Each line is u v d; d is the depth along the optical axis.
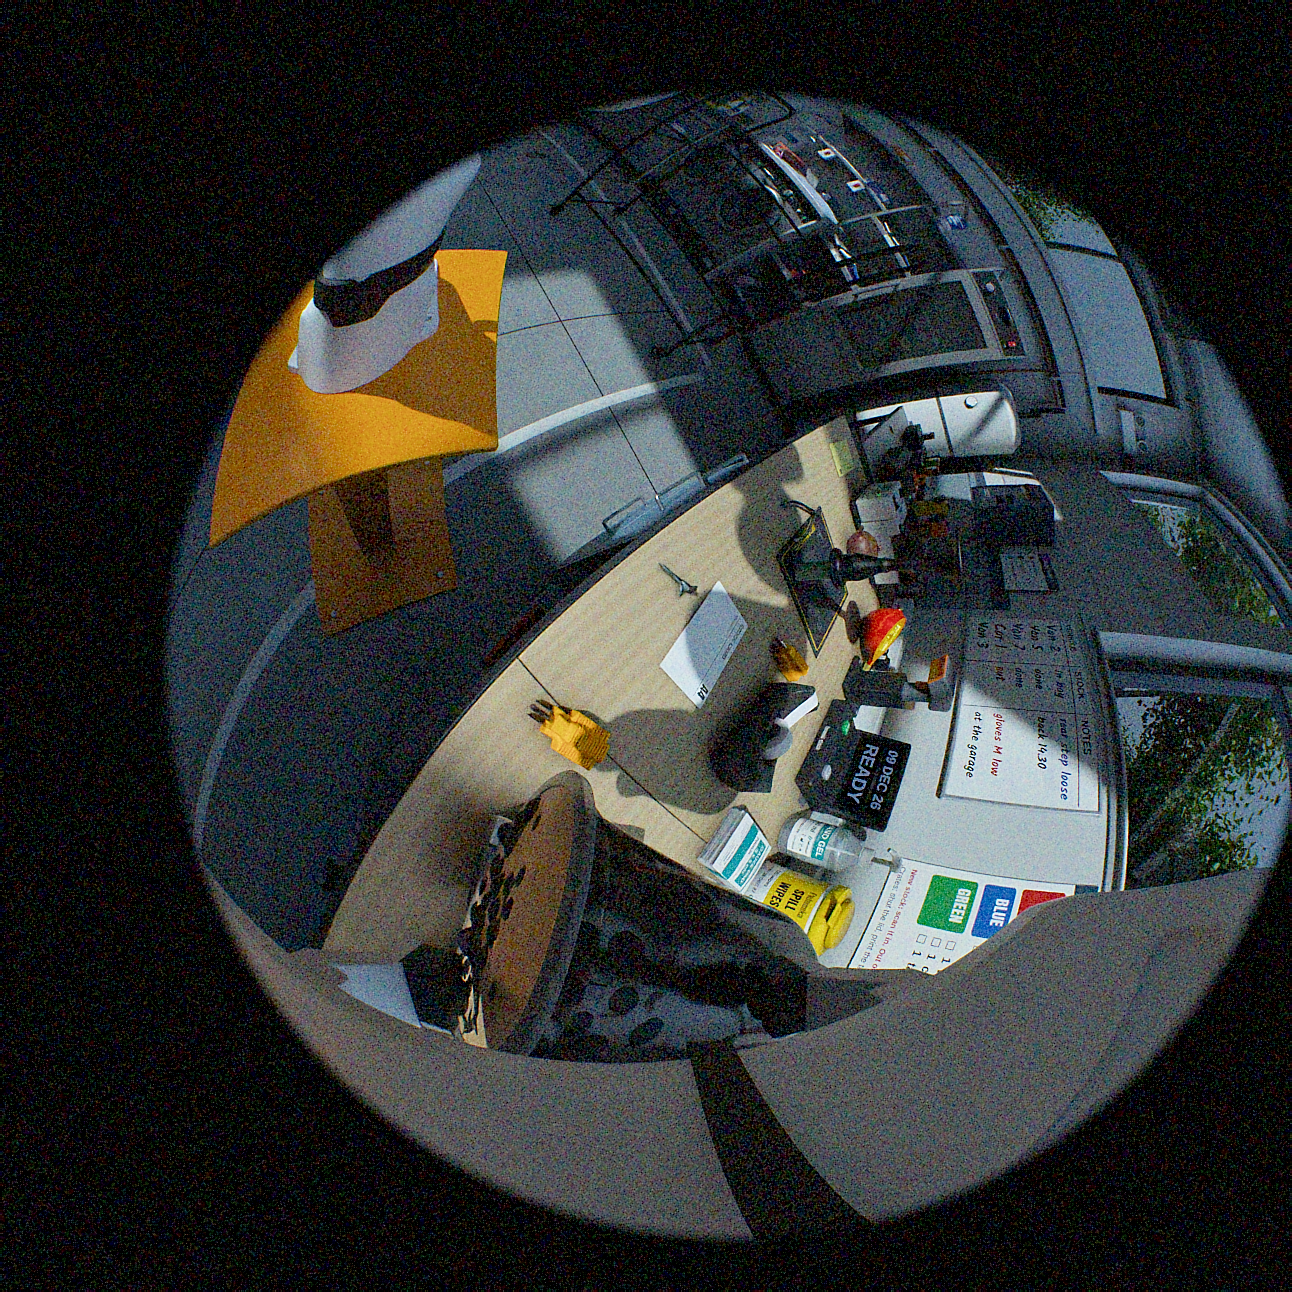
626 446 1.197
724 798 0.437
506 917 0.059
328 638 0.489
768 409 1.925
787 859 0.587
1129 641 0.578
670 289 1.179
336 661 0.513
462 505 0.770
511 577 0.932
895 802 0.618
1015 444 1.370
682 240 1.091
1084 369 0.883
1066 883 0.331
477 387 0.215
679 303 1.248
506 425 0.817
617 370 1.090
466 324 0.173
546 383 0.881
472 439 0.230
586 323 0.915
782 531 0.509
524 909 0.056
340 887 0.105
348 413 0.115
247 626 0.239
